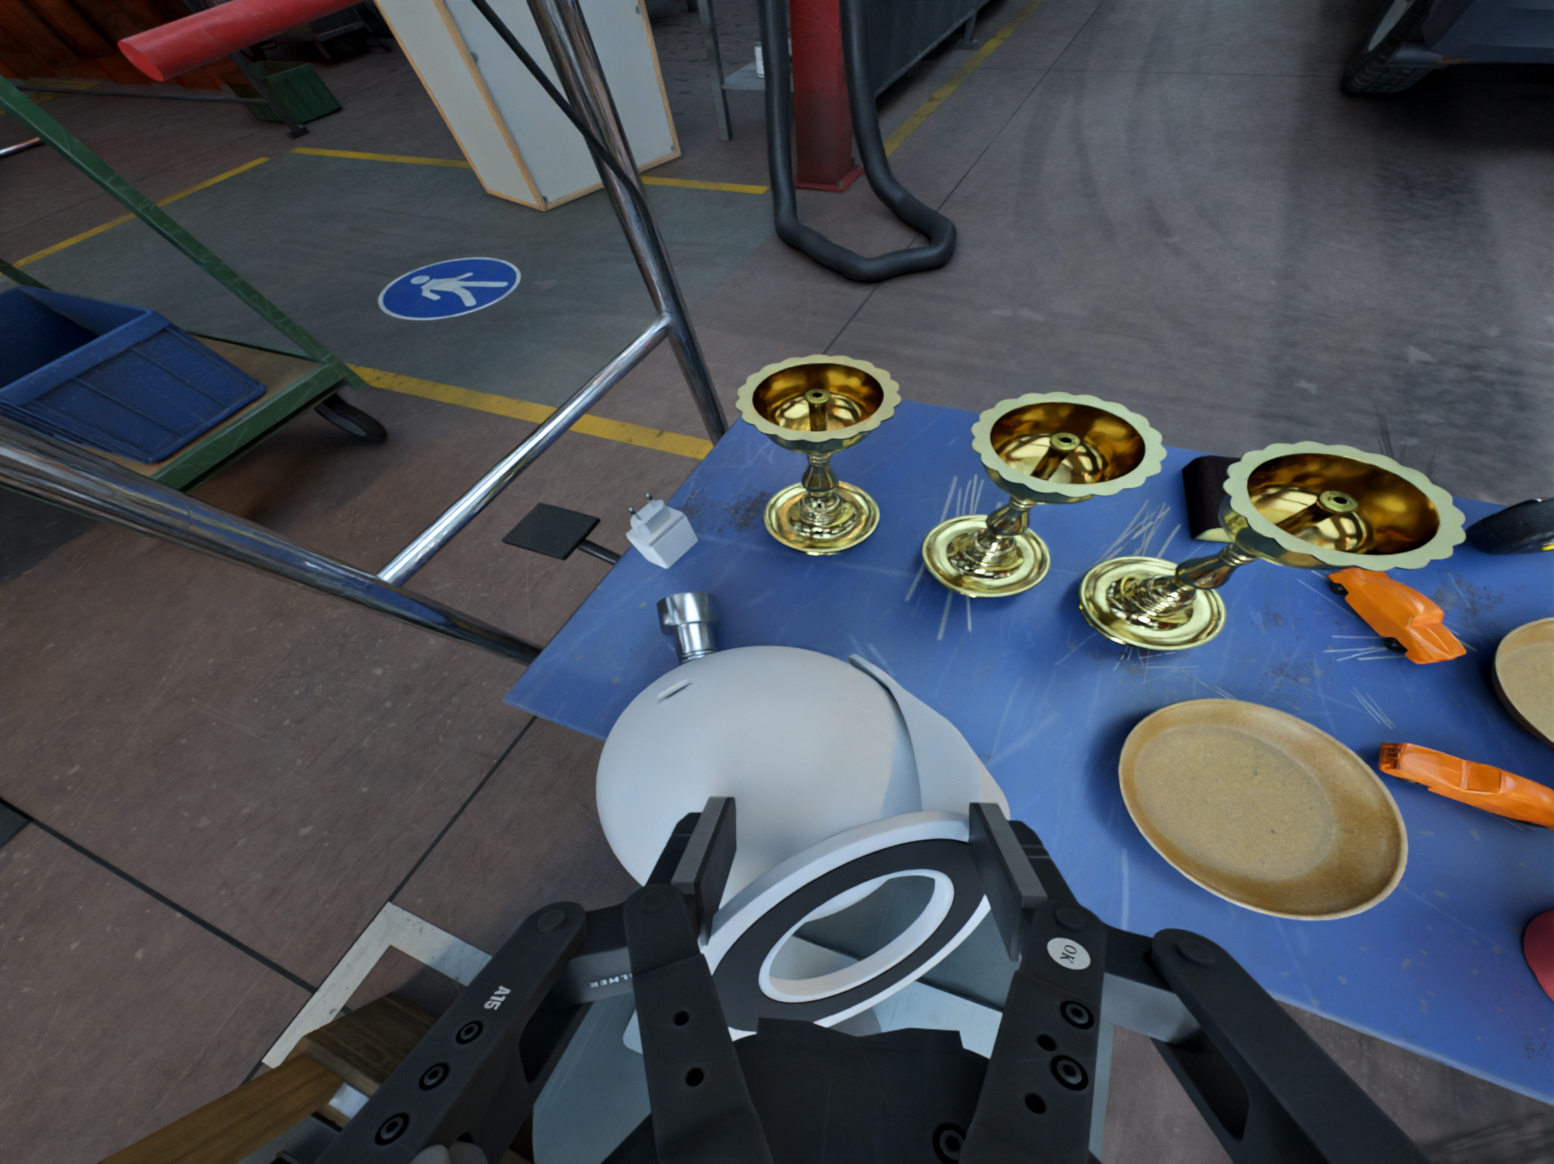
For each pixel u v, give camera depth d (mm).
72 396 884
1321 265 1557
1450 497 235
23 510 1343
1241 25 2786
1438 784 304
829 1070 75
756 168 2194
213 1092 699
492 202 2180
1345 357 1334
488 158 2027
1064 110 2318
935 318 1538
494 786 892
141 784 933
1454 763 307
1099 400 284
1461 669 359
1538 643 359
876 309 1583
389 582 335
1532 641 359
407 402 1484
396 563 339
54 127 734
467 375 1534
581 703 387
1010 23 3070
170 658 1072
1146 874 307
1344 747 315
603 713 382
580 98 323
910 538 449
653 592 436
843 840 127
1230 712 340
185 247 889
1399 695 352
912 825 133
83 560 1235
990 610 407
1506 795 289
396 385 1529
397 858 840
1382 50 1966
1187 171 1933
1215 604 374
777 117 1631
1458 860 301
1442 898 292
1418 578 398
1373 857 292
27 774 957
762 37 1469
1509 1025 263
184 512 231
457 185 2300
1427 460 1139
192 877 845
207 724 988
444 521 357
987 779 165
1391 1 2103
